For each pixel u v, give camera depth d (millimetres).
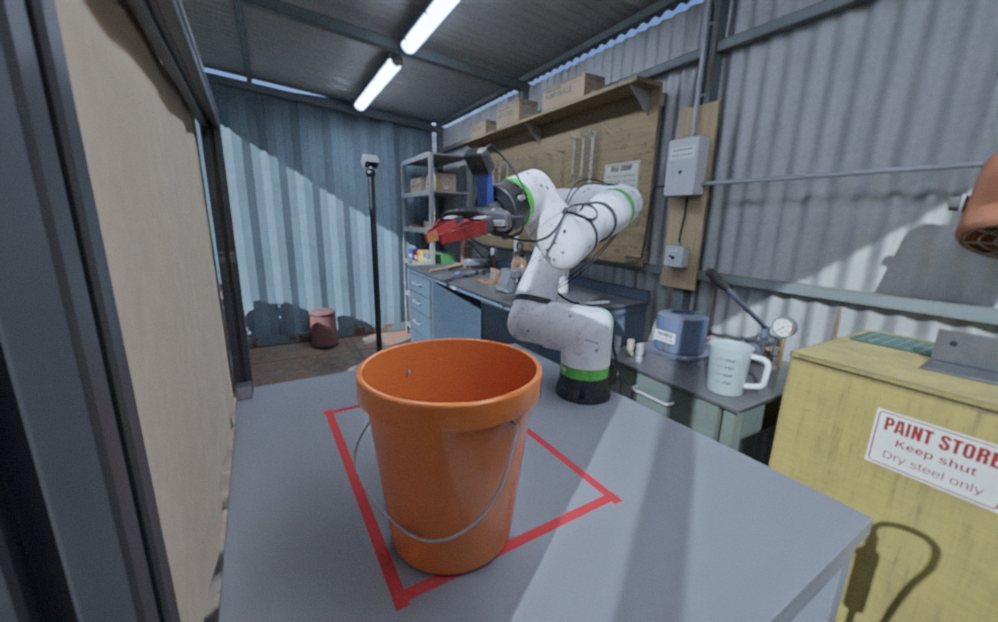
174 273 503
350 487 718
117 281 305
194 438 511
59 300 108
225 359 939
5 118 96
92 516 121
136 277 362
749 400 1147
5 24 94
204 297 744
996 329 1100
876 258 1296
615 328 1963
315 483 726
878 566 912
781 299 1563
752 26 1552
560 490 721
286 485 719
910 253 1226
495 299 2027
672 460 820
